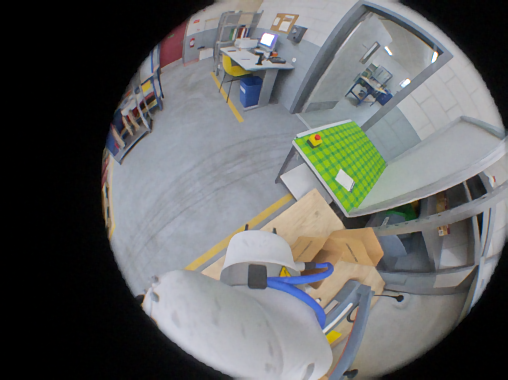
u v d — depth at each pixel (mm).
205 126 1236
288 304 54
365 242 373
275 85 1741
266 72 1138
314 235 454
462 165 222
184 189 939
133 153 504
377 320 312
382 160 1164
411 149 883
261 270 63
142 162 634
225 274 66
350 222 1006
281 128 1712
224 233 1013
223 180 1173
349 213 738
